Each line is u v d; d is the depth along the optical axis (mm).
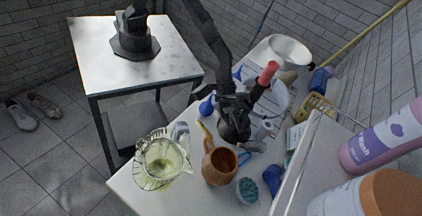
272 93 913
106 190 1305
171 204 553
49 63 1603
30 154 1327
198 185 602
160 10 2144
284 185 324
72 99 1636
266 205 615
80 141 1451
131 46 840
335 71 1484
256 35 1680
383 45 946
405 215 209
